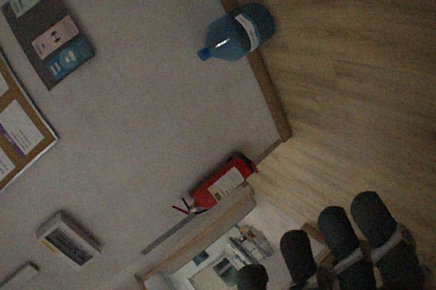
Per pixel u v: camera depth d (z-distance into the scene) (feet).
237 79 5.113
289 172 7.739
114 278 10.837
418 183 3.378
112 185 4.452
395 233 0.258
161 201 5.032
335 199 6.291
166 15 4.107
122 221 4.727
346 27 3.047
